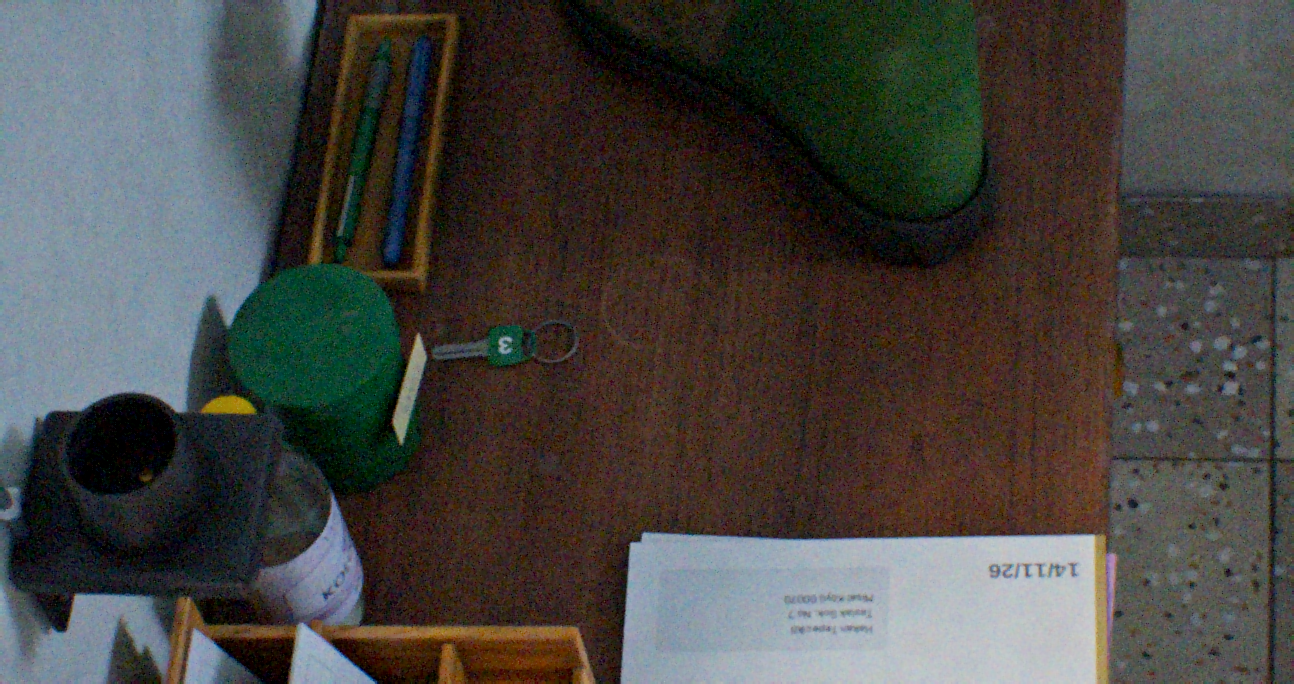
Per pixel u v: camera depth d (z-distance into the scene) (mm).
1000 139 1734
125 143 1534
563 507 1651
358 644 1546
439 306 1723
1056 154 1724
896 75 1577
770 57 1669
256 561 1373
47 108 1432
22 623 1410
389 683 1575
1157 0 2394
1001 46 1765
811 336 1685
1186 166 2554
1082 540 1597
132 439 1398
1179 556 2501
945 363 1667
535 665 1550
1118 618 2480
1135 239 2624
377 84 1784
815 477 1642
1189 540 2507
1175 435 2556
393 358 1617
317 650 1512
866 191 1665
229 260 1695
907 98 1592
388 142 1777
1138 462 2547
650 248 1726
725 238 1723
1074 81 1747
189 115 1627
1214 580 2487
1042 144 1729
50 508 1393
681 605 1606
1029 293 1682
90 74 1486
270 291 1636
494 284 1726
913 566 1601
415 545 1650
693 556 1619
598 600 1621
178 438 1360
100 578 1374
